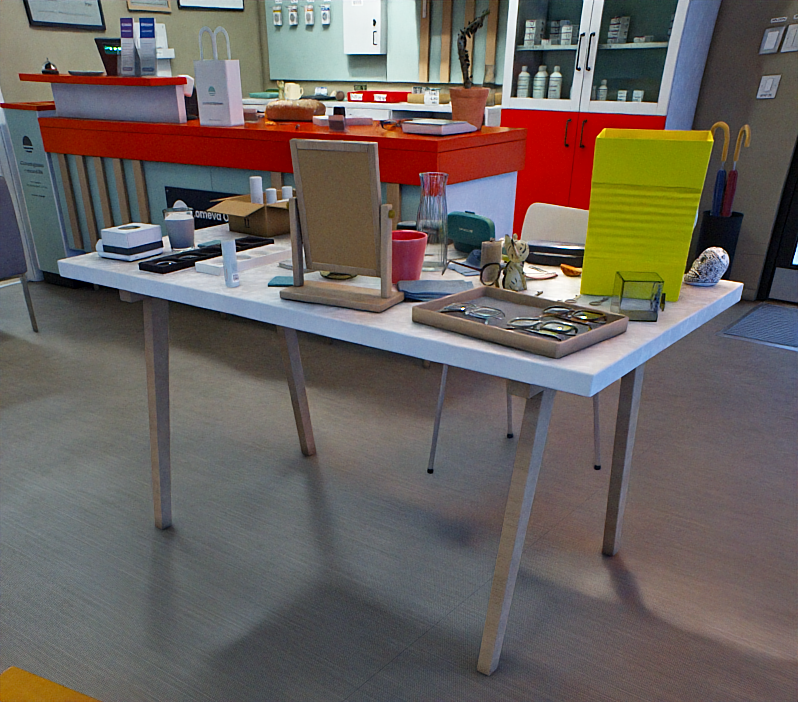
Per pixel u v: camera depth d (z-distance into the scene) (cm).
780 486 266.3
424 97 481.7
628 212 163.6
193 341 397.3
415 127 317.9
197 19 523.6
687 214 160.4
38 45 455.0
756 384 344.4
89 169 424.1
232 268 178.9
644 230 164.7
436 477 273.7
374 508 256.1
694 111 426.6
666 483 268.4
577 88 419.7
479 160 323.4
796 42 391.9
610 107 414.5
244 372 360.2
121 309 446.1
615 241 167.1
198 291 180.7
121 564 229.5
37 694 66.1
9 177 468.8
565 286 180.1
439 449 292.2
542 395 156.0
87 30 472.7
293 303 169.9
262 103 537.5
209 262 194.6
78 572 226.2
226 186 373.3
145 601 214.4
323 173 157.2
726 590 216.6
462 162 315.2
